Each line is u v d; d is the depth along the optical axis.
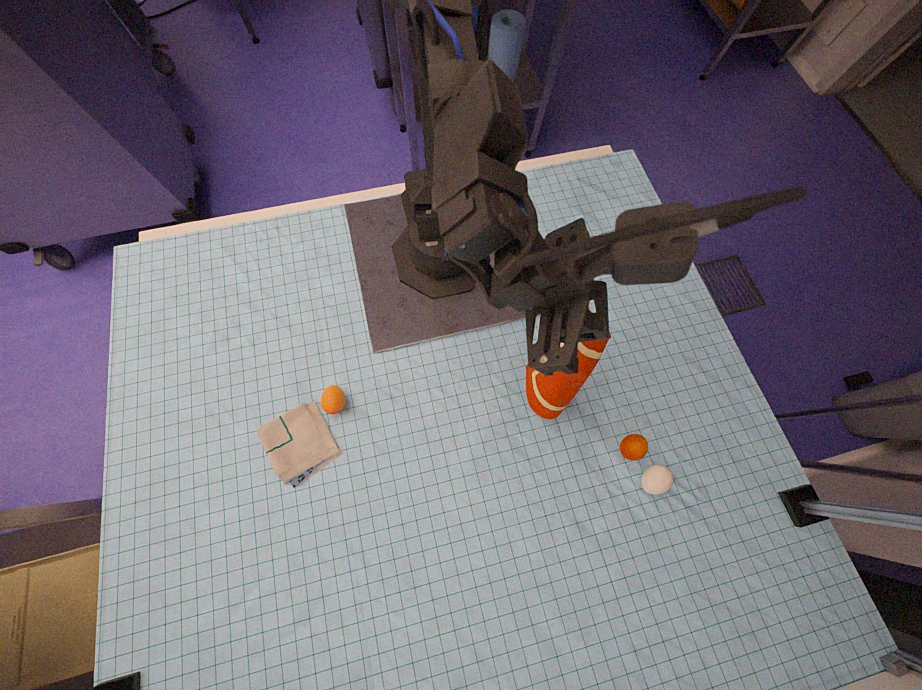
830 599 0.534
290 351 0.641
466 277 0.674
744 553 0.551
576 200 0.758
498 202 0.217
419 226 0.578
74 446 1.314
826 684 0.501
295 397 0.615
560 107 1.899
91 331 1.456
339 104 1.876
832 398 1.416
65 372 1.401
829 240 1.662
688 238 0.199
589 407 0.619
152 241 0.707
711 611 0.526
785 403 1.414
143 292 0.672
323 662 0.499
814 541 0.558
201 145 1.773
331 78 1.936
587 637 0.513
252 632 0.508
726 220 0.187
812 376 1.452
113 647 0.500
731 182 1.760
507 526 0.557
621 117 1.884
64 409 1.356
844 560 0.551
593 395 0.625
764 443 0.605
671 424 0.612
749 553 0.552
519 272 0.227
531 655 0.506
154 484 0.567
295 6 2.119
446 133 0.238
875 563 0.673
